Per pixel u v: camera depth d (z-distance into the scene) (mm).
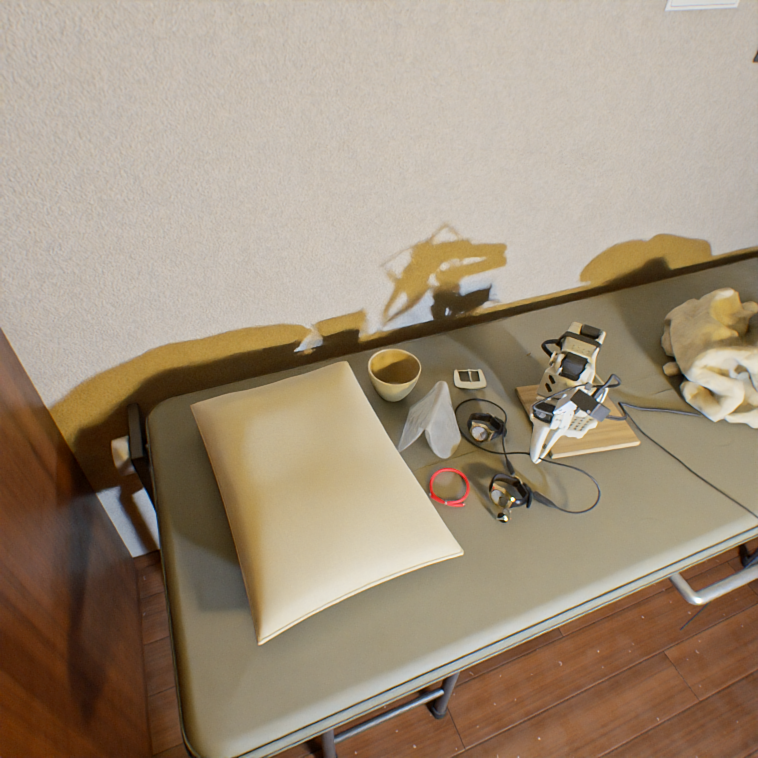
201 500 867
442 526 771
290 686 677
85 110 731
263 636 667
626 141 1127
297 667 692
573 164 1114
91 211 818
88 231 835
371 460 815
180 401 1025
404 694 711
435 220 1073
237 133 825
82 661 866
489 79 923
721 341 1041
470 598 767
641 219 1304
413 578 784
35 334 911
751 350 988
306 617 689
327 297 1095
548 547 829
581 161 1116
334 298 1104
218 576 776
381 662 702
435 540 752
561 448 953
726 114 1186
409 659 707
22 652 672
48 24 659
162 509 859
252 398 905
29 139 728
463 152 996
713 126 1194
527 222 1170
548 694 1261
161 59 726
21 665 662
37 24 656
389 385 975
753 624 1397
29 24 653
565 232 1234
